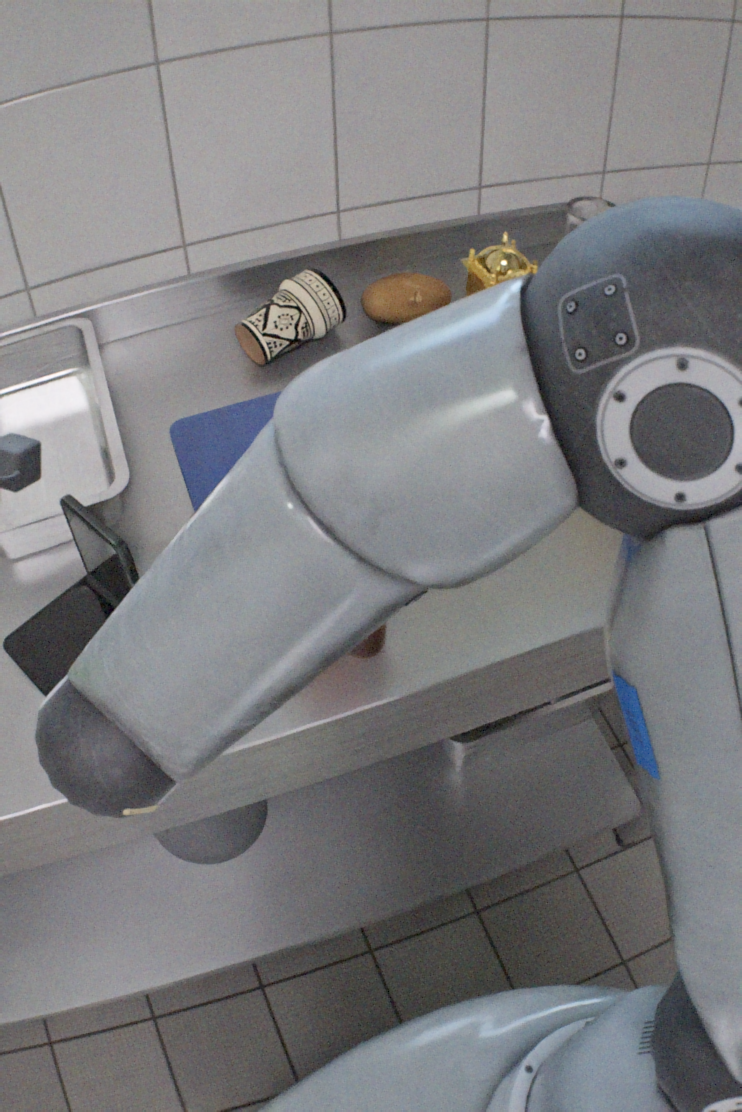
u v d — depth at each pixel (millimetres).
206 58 862
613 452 199
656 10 970
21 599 830
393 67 945
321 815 1424
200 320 1104
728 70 1075
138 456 948
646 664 235
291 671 292
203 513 286
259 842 1395
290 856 1379
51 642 786
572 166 1139
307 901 1330
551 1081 439
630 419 194
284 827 1411
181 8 804
